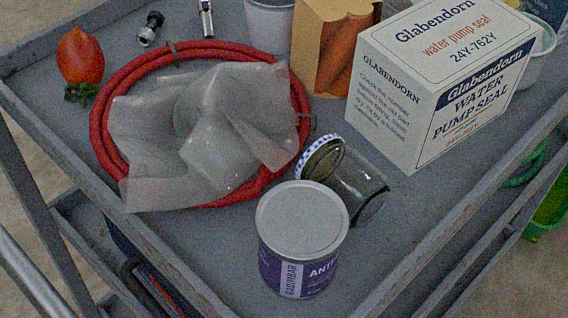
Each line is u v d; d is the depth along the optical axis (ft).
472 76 1.948
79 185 2.129
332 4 2.180
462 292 4.149
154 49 2.490
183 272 1.787
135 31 2.662
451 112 2.037
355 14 2.147
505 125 2.359
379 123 2.172
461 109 2.078
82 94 2.326
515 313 4.880
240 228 2.025
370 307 1.733
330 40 2.231
